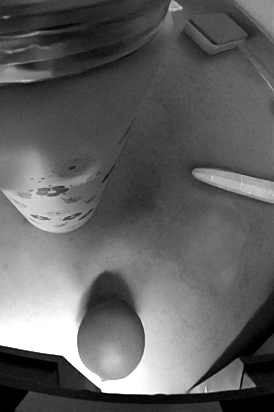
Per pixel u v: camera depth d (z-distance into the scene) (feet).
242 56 1.125
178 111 0.964
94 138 0.240
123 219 0.857
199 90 1.007
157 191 0.897
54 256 0.792
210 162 0.963
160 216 0.887
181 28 1.056
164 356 0.827
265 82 1.132
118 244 0.843
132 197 0.873
